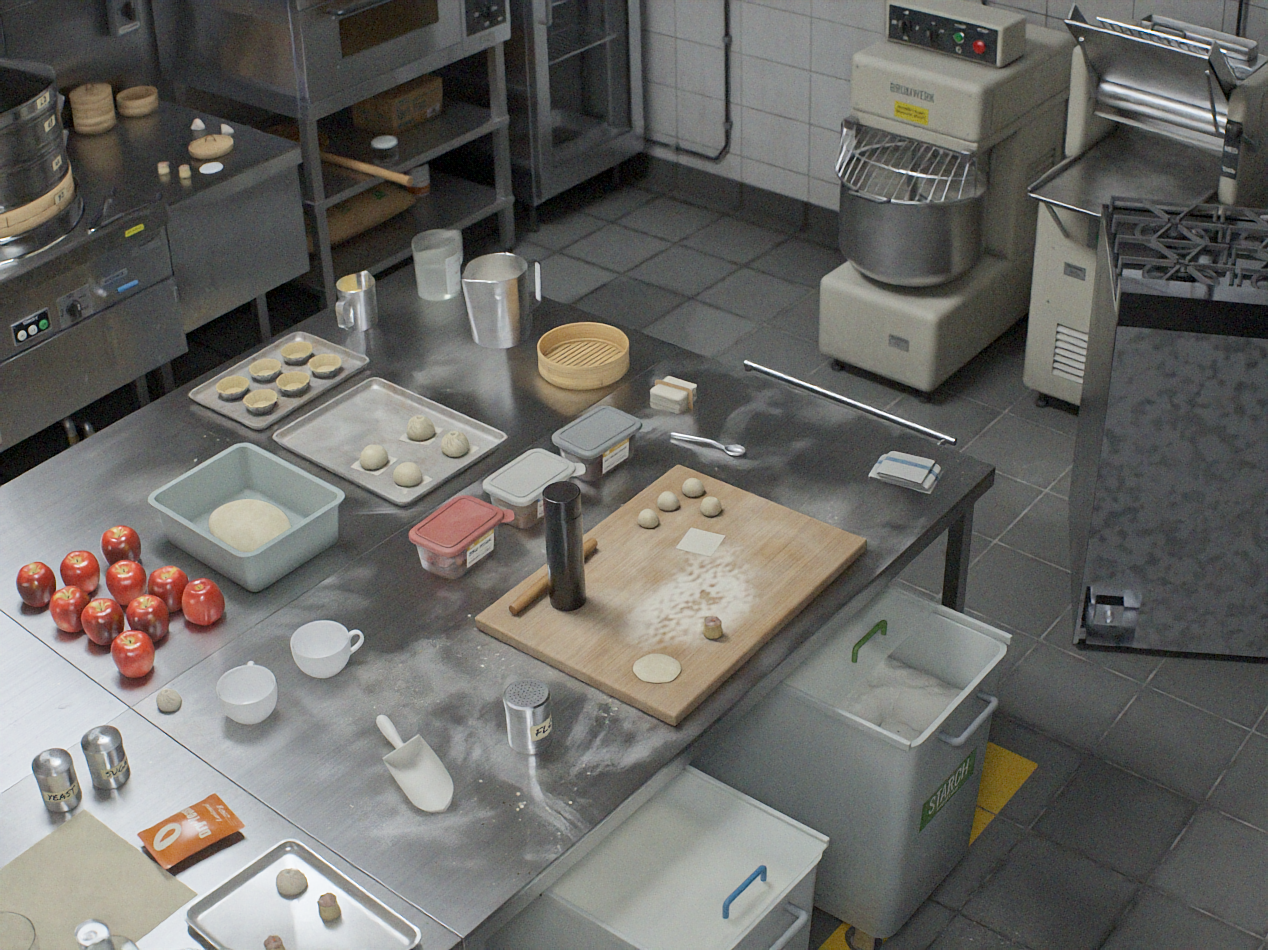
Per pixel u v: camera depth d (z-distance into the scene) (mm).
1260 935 3321
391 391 3686
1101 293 4062
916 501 3300
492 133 6069
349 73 5115
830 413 3579
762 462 3430
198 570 3166
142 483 3421
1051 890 3478
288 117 5871
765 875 2662
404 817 2612
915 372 5059
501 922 2470
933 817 3169
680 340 5504
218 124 5089
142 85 5325
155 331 4727
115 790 2660
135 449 3532
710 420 3568
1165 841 3576
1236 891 3433
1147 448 3803
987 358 5365
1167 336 3646
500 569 3151
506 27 5603
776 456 3447
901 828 3068
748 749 3230
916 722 3285
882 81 4873
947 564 3508
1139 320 3634
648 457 3456
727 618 2971
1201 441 3766
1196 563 3940
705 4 6041
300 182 5379
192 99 5653
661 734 2763
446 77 6096
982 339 5231
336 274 5484
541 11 5709
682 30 6165
